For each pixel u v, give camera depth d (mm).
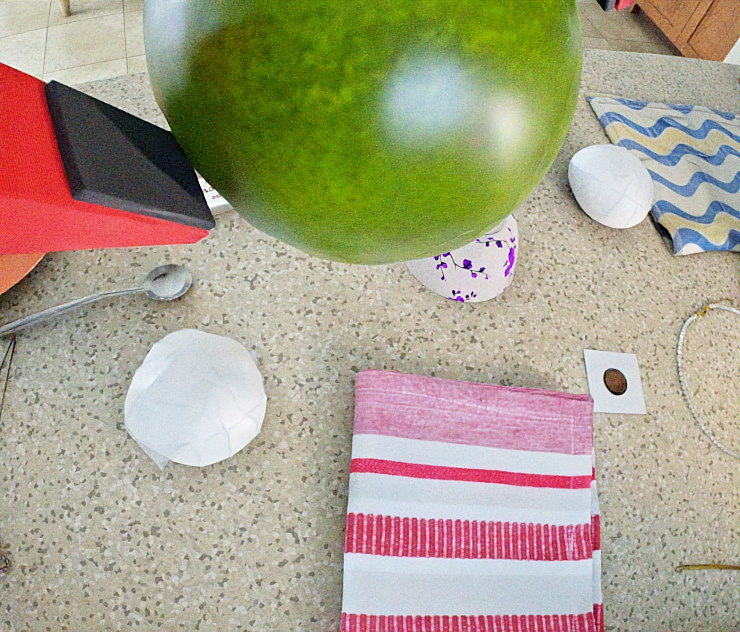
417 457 351
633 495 377
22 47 1736
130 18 1889
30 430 322
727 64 747
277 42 59
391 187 70
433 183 71
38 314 348
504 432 371
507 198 80
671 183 547
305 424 362
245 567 312
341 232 79
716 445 410
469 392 372
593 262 474
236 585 306
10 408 326
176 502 323
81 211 63
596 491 357
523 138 71
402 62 59
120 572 295
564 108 75
